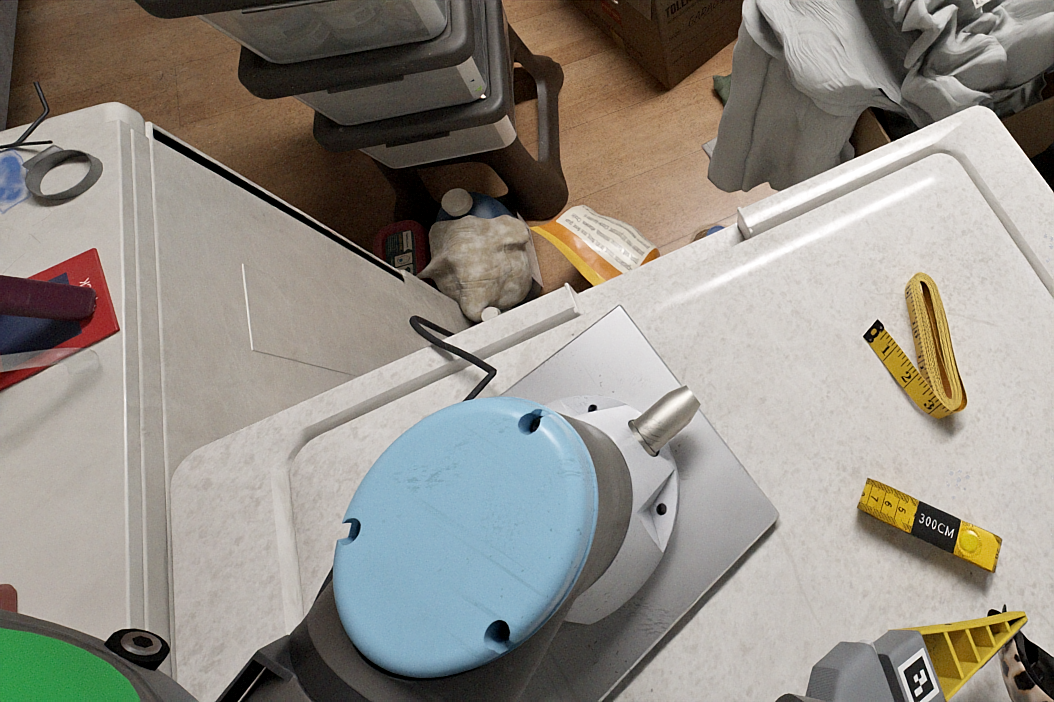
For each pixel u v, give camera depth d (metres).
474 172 1.494
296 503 0.406
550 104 1.545
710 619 0.392
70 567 0.377
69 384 0.423
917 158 0.580
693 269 0.504
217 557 0.389
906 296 0.502
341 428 0.429
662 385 0.445
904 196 0.551
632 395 0.440
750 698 0.375
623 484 0.316
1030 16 0.679
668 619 0.380
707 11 1.540
